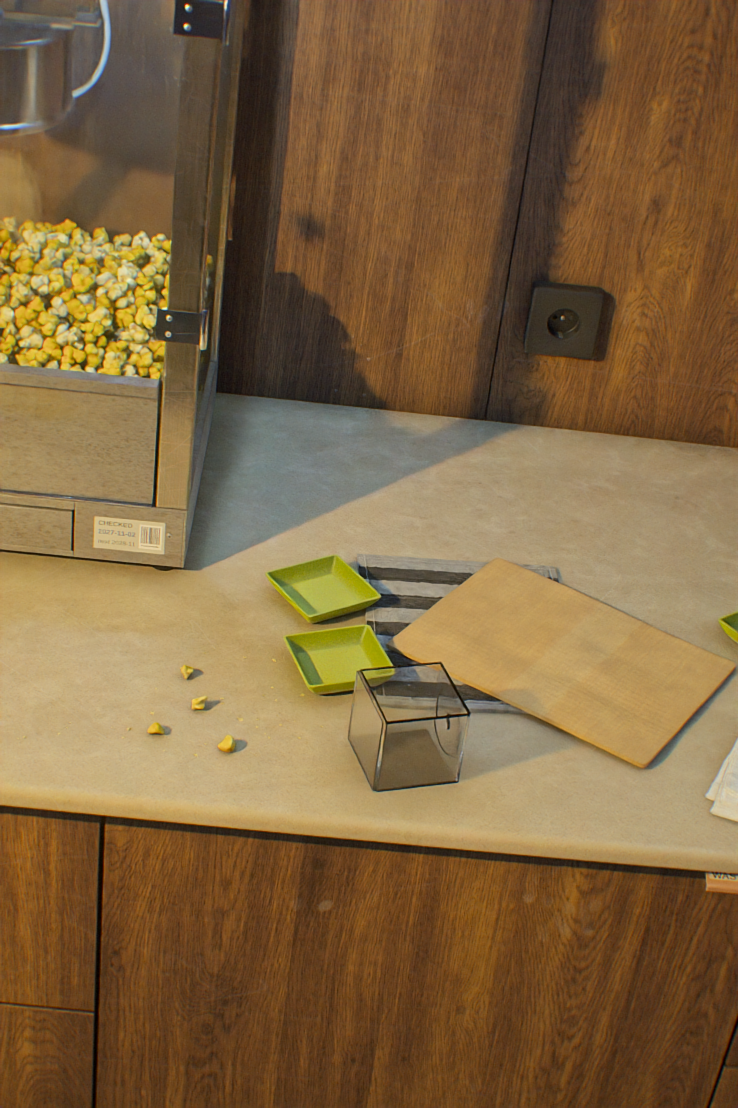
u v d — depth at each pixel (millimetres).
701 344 2057
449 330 2052
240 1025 1627
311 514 1881
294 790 1490
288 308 2039
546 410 2106
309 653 1653
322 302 2035
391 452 2019
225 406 2069
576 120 1914
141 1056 1652
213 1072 1662
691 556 1896
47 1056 1654
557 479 2009
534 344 2038
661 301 2028
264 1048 1643
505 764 1553
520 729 1599
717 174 1945
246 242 1996
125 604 1697
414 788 1510
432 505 1926
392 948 1571
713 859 1482
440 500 1938
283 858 1515
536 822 1490
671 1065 1650
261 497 1899
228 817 1462
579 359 2070
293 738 1550
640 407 2102
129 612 1687
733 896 1533
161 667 1617
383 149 1935
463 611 1735
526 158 1939
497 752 1566
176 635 1663
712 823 1514
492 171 1947
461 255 2001
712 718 1646
